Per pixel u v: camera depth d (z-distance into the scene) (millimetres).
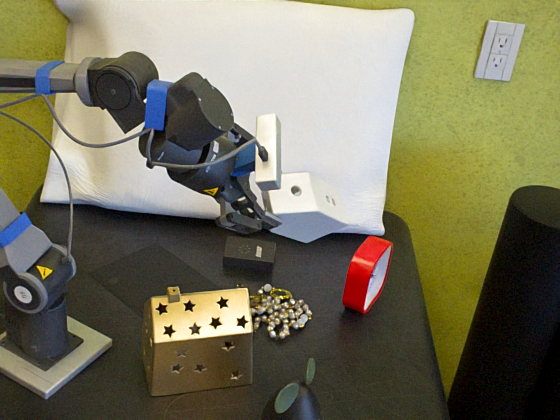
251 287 1294
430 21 1439
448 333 1832
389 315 1270
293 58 1355
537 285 1330
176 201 1407
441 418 1089
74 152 1445
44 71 858
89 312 1197
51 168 1424
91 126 1439
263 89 1361
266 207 1034
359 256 1217
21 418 1005
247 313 1058
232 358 1066
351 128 1381
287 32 1355
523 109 1525
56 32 1474
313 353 1170
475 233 1682
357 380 1130
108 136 1395
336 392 1105
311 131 1375
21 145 1605
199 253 1362
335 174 1393
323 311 1259
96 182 1425
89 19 1401
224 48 1350
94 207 1454
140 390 1069
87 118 1450
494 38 1444
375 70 1377
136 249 1353
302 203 1001
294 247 1409
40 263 1022
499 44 1449
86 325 1171
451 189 1626
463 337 1837
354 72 1367
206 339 1037
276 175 871
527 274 1328
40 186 1516
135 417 1026
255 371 1124
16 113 1567
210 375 1070
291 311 1232
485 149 1574
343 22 1368
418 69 1489
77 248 1337
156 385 1051
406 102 1526
